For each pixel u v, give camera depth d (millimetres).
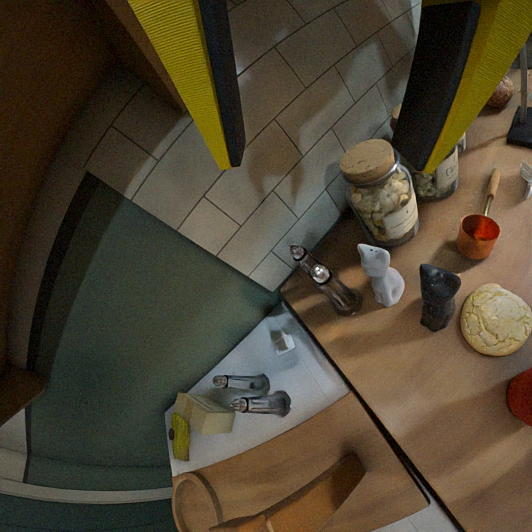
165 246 273
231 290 360
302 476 192
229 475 254
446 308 144
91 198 200
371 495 130
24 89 59
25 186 127
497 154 174
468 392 121
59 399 328
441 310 145
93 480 549
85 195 195
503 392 94
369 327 241
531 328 93
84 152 166
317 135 263
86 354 303
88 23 59
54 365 282
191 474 284
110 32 73
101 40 84
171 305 327
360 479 136
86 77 107
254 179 267
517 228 136
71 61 77
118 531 392
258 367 369
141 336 334
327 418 224
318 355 301
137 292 290
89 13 52
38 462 417
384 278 201
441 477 92
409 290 224
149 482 742
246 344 424
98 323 285
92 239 224
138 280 281
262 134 237
